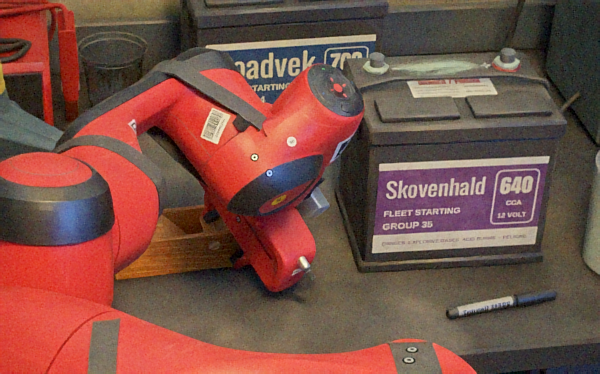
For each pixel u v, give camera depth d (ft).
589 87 6.039
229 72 4.357
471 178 5.026
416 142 4.885
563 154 6.006
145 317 4.915
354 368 2.608
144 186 3.735
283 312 4.972
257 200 4.271
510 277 5.210
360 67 5.225
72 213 3.031
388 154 4.912
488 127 4.895
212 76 4.311
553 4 6.745
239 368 2.624
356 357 2.658
